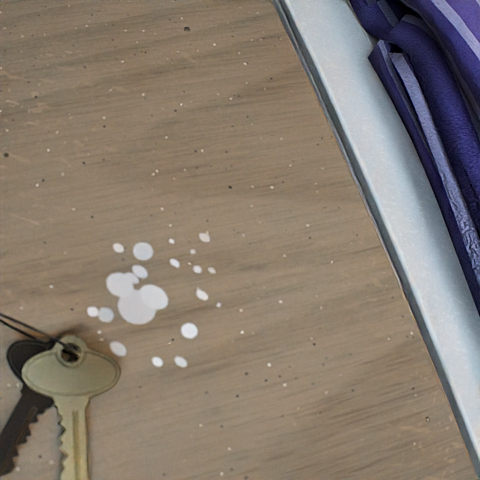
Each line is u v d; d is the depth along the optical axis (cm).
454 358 35.9
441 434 22.3
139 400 20.9
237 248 24.0
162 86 26.6
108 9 27.9
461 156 36.6
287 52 28.6
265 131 26.5
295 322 23.1
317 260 24.4
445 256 38.8
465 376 35.6
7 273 21.9
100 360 20.7
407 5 40.9
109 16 27.7
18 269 22.1
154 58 27.1
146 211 24.0
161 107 26.1
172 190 24.5
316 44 44.4
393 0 46.0
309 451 21.2
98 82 26.1
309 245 24.6
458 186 36.6
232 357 22.2
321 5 46.2
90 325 21.7
